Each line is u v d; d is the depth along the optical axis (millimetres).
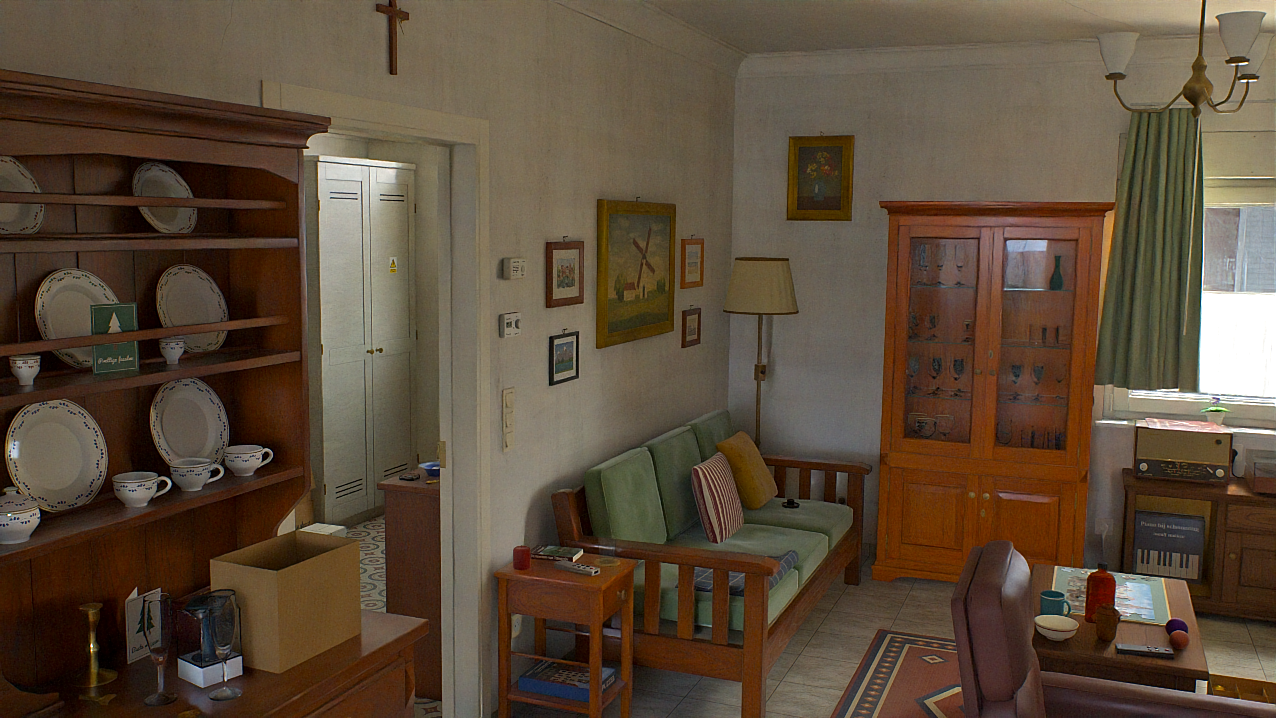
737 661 4124
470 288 3812
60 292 2231
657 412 5483
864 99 6092
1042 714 2947
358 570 2533
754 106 6317
